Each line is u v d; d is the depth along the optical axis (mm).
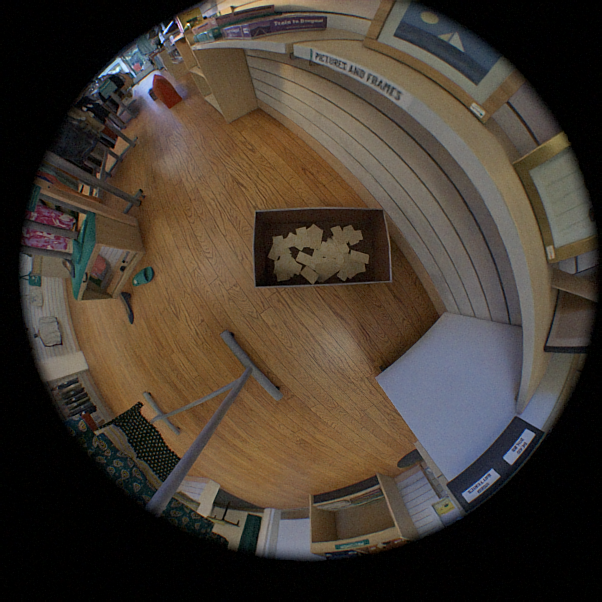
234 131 873
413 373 556
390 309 809
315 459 737
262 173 849
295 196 840
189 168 854
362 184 744
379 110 356
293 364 789
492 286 363
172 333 790
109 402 688
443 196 395
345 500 523
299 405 773
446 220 442
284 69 409
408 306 810
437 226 499
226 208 835
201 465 693
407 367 615
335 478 713
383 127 395
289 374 786
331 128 597
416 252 717
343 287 814
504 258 277
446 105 89
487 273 368
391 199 643
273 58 360
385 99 295
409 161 421
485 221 295
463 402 268
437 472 122
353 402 775
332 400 776
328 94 426
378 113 360
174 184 847
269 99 718
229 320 800
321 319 805
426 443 237
